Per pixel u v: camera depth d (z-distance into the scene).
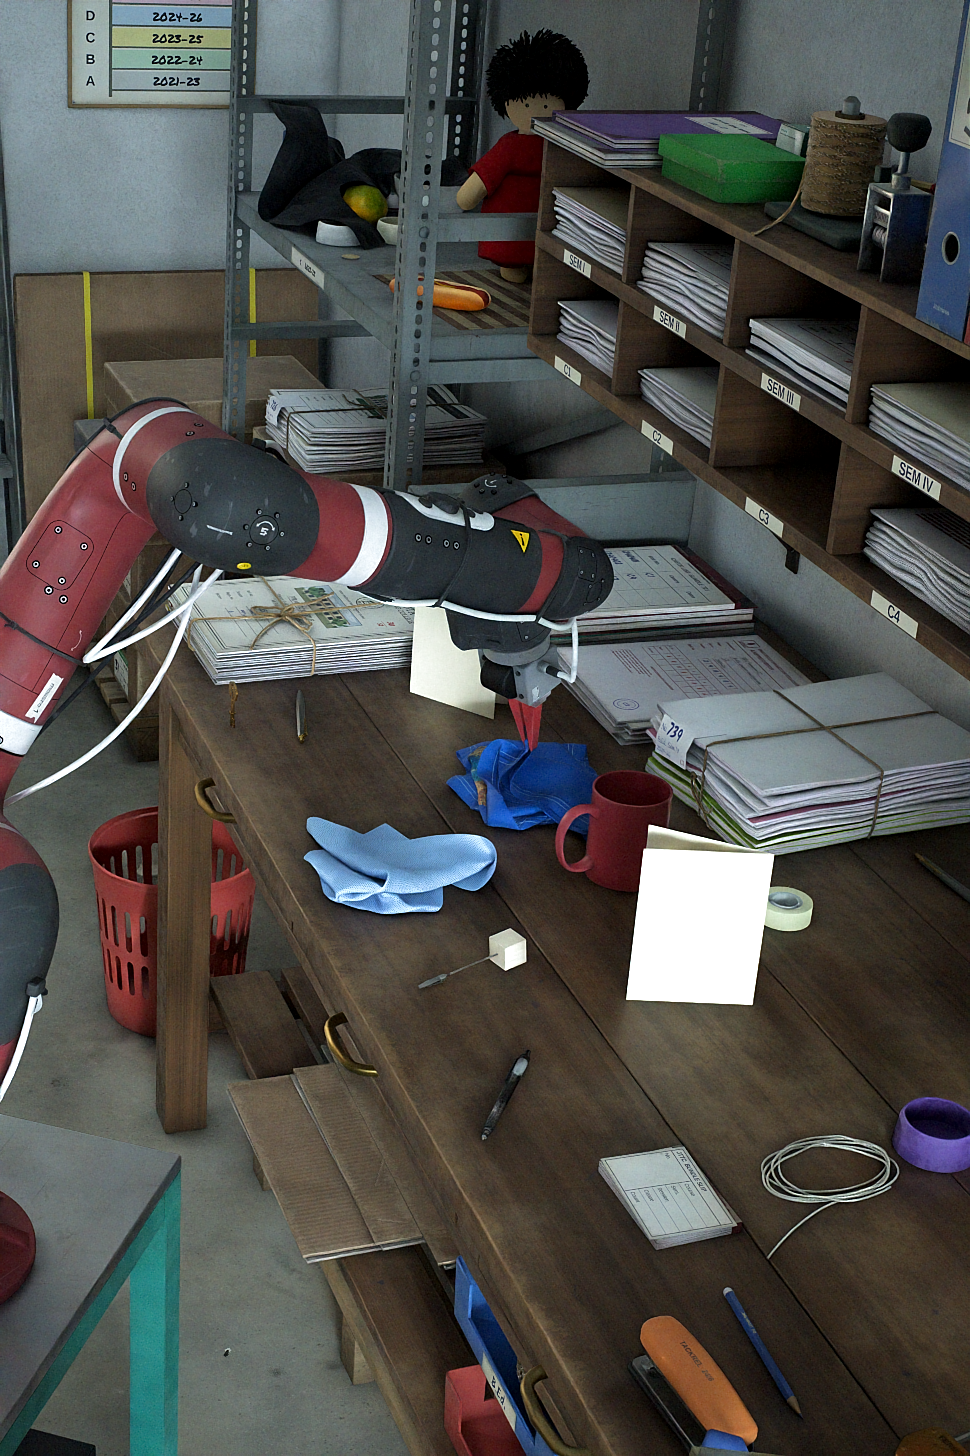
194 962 2.930
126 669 4.072
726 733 2.350
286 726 2.488
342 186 3.469
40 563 1.913
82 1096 3.102
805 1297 1.649
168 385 3.890
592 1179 1.763
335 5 4.360
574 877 2.216
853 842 2.329
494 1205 1.724
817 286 2.247
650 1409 1.528
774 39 2.752
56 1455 2.135
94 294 4.396
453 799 2.353
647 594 2.798
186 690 2.556
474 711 2.555
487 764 2.382
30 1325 1.850
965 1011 2.036
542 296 2.708
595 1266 1.665
